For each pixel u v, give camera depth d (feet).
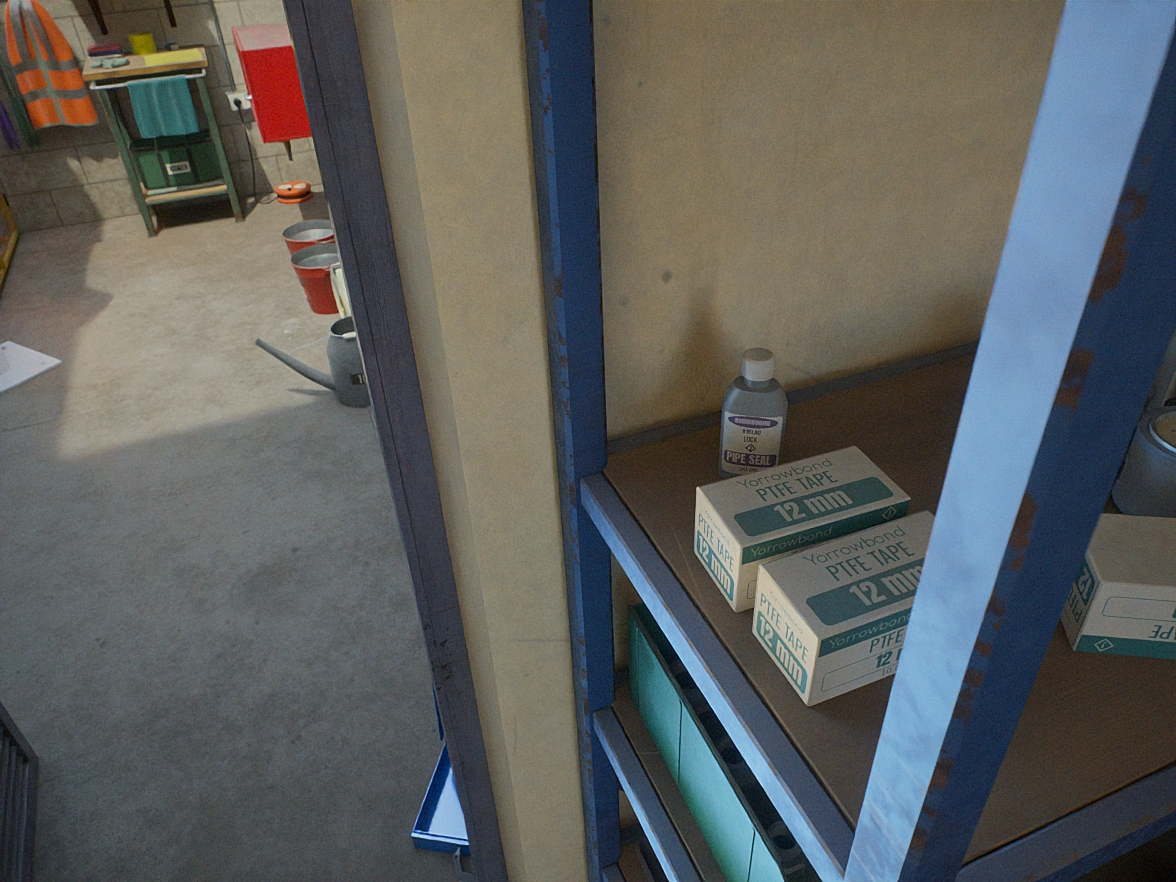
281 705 7.205
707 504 1.891
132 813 6.459
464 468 2.355
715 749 2.249
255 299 13.465
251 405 10.985
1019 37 2.299
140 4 14.970
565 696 3.051
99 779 6.703
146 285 14.035
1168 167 0.624
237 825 6.349
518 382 2.273
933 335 2.787
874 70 2.184
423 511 3.043
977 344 2.773
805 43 2.072
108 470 9.971
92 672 7.565
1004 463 0.815
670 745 2.598
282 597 8.218
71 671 7.583
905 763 1.109
